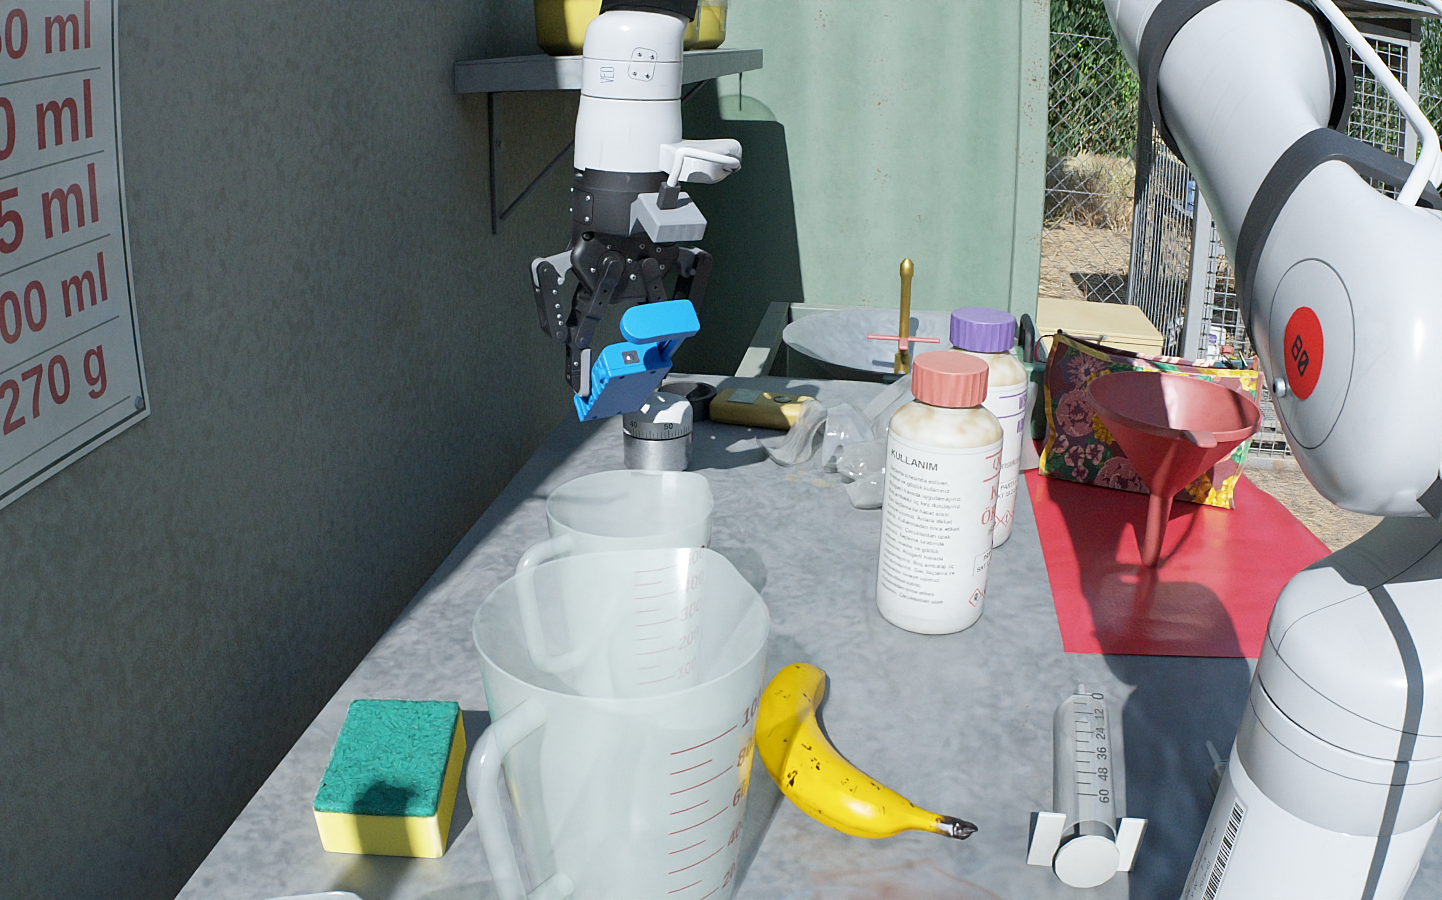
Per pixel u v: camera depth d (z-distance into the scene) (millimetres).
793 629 727
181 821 591
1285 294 281
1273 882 302
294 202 704
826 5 1670
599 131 721
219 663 643
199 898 462
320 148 730
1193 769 559
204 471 622
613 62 702
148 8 507
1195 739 586
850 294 1817
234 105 613
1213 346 3418
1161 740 588
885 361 1569
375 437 864
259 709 693
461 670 676
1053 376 938
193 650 613
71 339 483
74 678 495
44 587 472
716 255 1835
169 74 540
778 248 1816
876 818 513
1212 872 332
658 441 957
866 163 1734
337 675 811
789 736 554
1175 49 368
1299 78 314
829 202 1788
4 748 434
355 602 841
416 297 924
